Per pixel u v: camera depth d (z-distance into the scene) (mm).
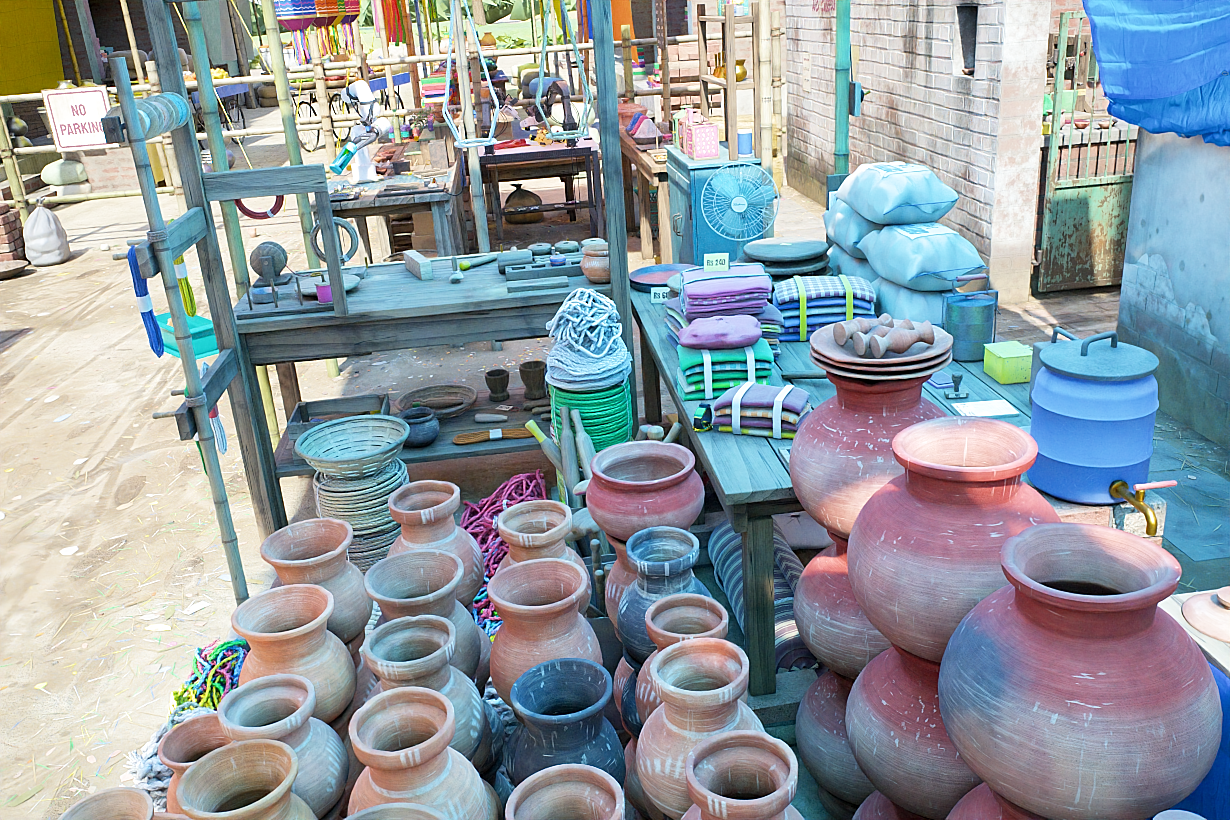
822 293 3012
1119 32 3808
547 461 4113
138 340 6118
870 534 1628
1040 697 1224
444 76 11688
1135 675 1206
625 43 8666
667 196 6063
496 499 3349
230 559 2939
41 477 4313
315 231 3243
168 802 2044
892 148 6720
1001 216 5433
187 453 4446
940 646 1564
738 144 5235
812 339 1950
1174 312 4003
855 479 1881
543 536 1846
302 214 4949
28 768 2600
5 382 5536
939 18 5816
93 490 4154
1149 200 4083
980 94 5419
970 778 1637
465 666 1763
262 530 3496
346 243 8282
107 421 4879
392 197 5208
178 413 2750
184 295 3086
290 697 1579
